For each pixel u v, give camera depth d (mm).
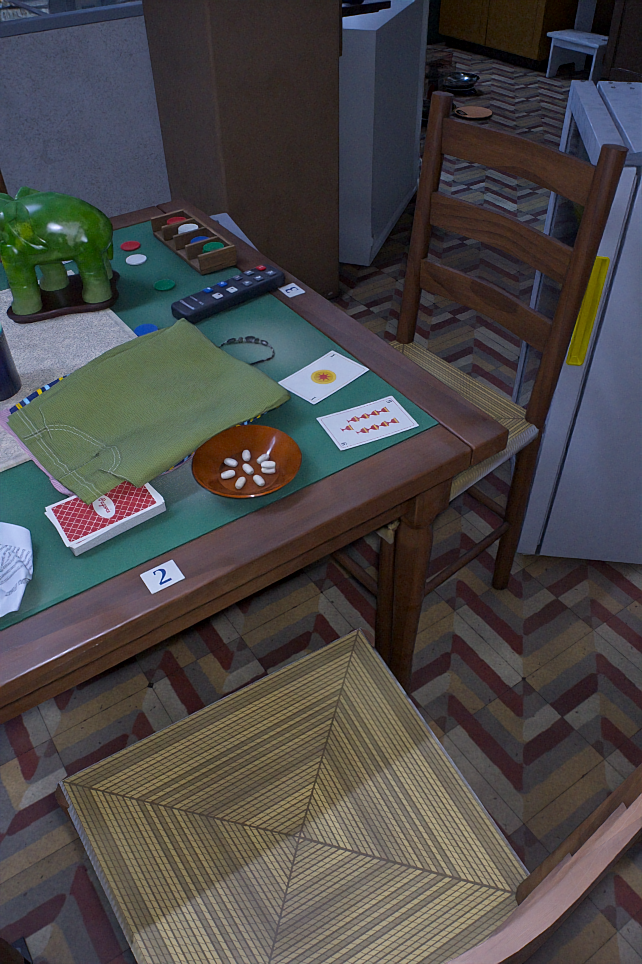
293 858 748
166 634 735
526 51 4580
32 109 2025
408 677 1132
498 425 799
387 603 1208
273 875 735
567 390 1321
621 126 1192
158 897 718
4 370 824
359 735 844
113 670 1438
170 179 2312
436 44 5200
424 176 1247
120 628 615
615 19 4001
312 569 1621
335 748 834
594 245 1055
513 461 1792
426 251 1332
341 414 818
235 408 766
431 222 1293
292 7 1845
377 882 728
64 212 908
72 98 2068
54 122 2077
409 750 828
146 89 2169
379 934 692
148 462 701
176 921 702
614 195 1018
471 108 4002
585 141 1230
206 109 1926
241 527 693
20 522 704
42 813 1232
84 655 608
